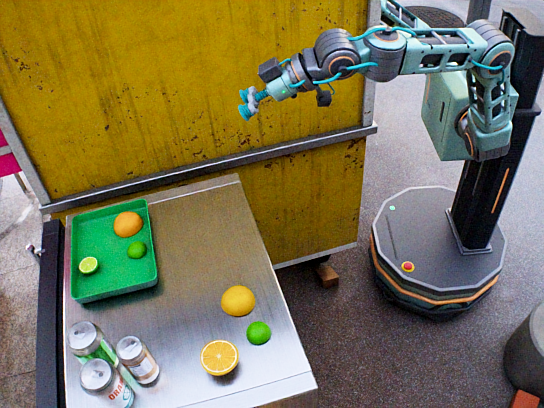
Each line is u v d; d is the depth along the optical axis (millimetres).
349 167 1454
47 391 762
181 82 1086
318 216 1570
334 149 1383
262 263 958
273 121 1249
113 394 677
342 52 705
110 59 988
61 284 958
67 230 1054
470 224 1617
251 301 873
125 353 710
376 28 704
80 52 952
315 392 763
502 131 1034
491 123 1002
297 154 1353
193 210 1079
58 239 1042
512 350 1547
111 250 998
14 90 954
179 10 962
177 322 864
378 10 1089
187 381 775
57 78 974
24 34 879
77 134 1089
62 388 780
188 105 1136
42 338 846
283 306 880
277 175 1386
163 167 1242
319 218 1579
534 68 1148
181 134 1188
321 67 732
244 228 1030
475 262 1667
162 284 931
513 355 1528
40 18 869
